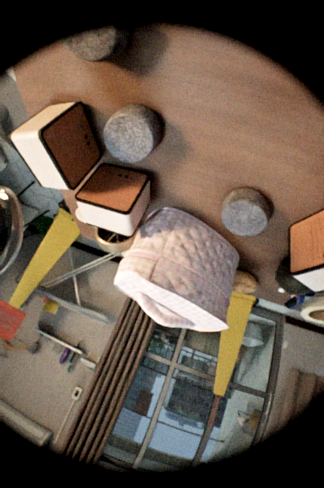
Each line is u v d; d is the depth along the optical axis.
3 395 1.719
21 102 1.087
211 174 0.276
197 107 0.209
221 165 0.259
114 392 1.780
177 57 0.174
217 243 0.363
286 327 2.136
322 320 0.449
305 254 0.242
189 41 0.157
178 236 0.333
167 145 0.264
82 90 0.236
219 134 0.226
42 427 1.580
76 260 2.529
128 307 2.188
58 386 1.814
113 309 2.226
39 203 2.142
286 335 2.091
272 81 0.159
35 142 0.218
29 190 1.985
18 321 1.534
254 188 0.267
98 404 1.604
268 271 0.412
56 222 1.783
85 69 0.211
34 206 2.250
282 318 2.196
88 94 0.238
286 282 0.317
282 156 0.216
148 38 0.165
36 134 0.209
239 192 0.267
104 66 0.202
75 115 0.245
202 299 0.312
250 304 1.837
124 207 0.278
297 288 0.304
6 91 1.037
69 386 1.820
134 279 0.304
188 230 0.344
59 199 1.917
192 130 0.234
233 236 0.365
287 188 0.247
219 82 0.180
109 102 0.239
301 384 1.750
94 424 1.510
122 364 1.772
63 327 2.111
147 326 2.106
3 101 1.112
